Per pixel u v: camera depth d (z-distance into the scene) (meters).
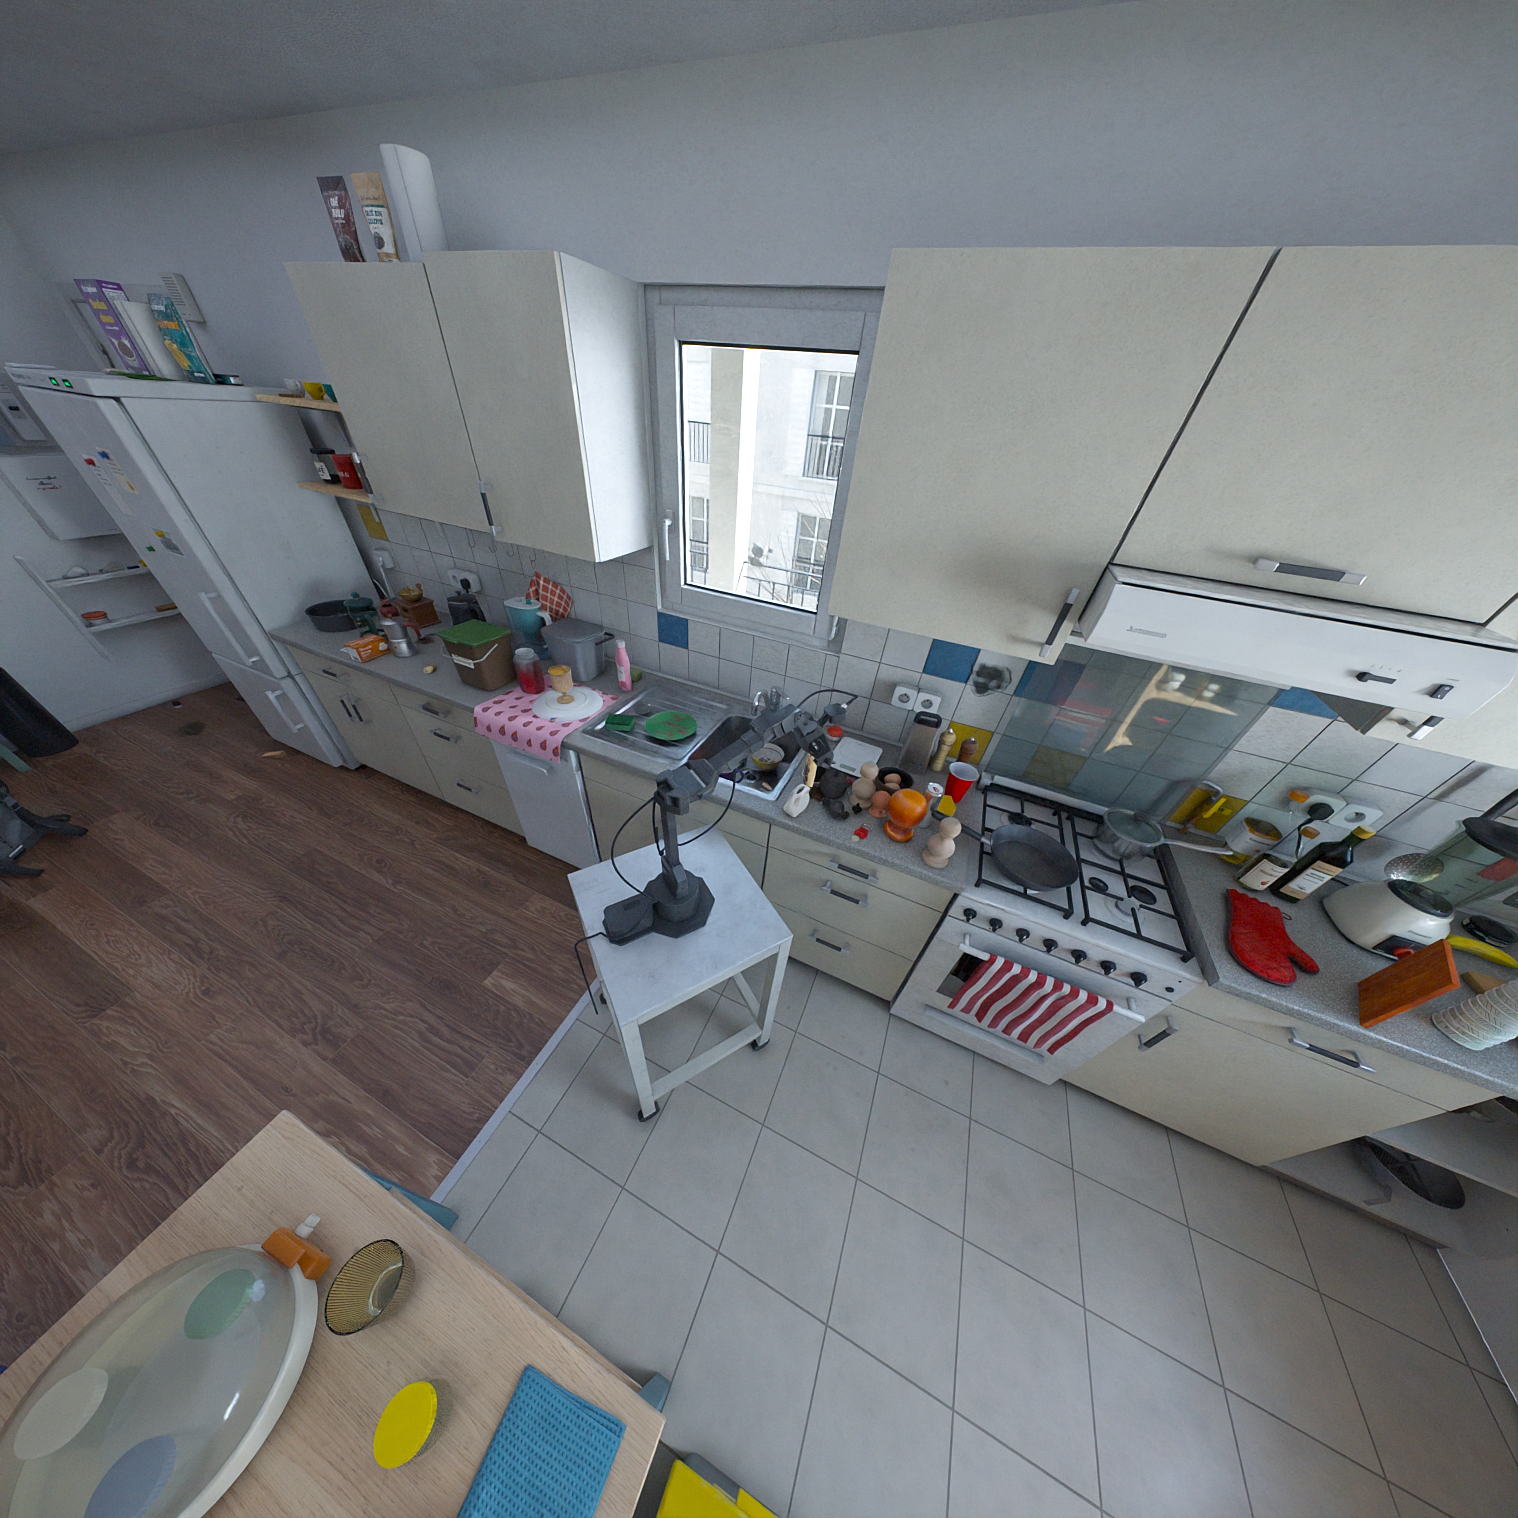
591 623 1.998
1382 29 0.731
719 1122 1.547
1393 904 1.162
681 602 1.855
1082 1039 1.442
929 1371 1.174
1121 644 0.939
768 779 1.822
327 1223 0.710
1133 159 0.885
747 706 1.940
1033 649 1.132
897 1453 1.078
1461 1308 1.335
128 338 1.814
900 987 1.759
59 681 2.737
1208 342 0.769
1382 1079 1.123
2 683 2.451
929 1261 1.328
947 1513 1.024
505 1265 1.261
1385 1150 1.486
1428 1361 1.251
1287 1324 1.285
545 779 1.881
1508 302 0.645
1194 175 0.868
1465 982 1.153
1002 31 0.866
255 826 2.372
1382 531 0.806
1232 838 1.397
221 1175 0.743
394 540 2.323
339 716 2.425
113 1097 1.478
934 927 1.471
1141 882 1.384
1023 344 0.856
